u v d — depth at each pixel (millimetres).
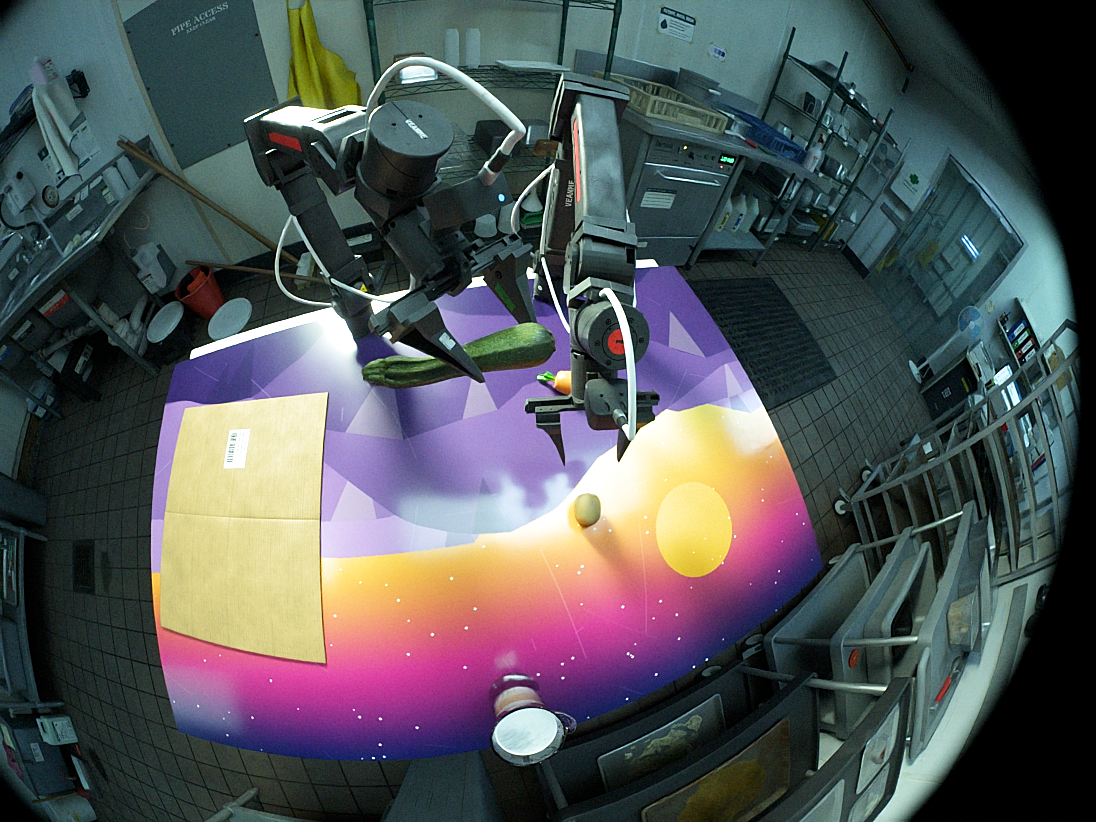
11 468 860
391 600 425
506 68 1020
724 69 1073
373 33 639
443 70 136
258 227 1543
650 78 1191
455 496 501
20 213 525
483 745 316
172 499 472
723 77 1126
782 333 1580
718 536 452
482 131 1267
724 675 664
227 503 478
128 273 1337
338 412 568
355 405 574
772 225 1865
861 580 715
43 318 799
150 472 1187
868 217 1756
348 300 530
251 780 560
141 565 964
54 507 998
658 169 1153
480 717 340
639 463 521
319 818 514
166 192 1103
